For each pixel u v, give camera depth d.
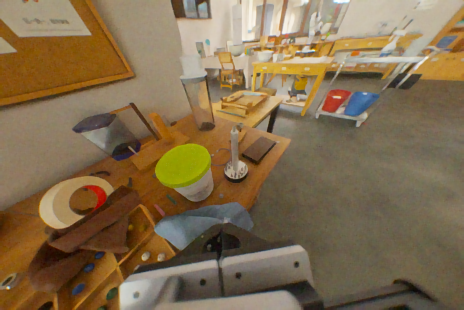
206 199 0.318
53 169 0.399
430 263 0.688
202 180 0.241
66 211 0.233
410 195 0.960
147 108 0.535
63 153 0.401
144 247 0.249
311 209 0.955
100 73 0.379
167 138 0.462
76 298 0.205
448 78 2.485
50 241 0.222
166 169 0.231
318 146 1.459
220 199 0.315
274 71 1.862
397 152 1.281
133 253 0.237
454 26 2.155
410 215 0.864
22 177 0.358
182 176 0.215
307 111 2.113
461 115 1.627
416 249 0.735
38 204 0.358
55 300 0.195
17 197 0.368
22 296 0.217
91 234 0.246
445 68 2.425
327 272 0.701
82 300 0.192
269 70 1.898
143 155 0.448
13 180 0.349
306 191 1.066
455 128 1.459
